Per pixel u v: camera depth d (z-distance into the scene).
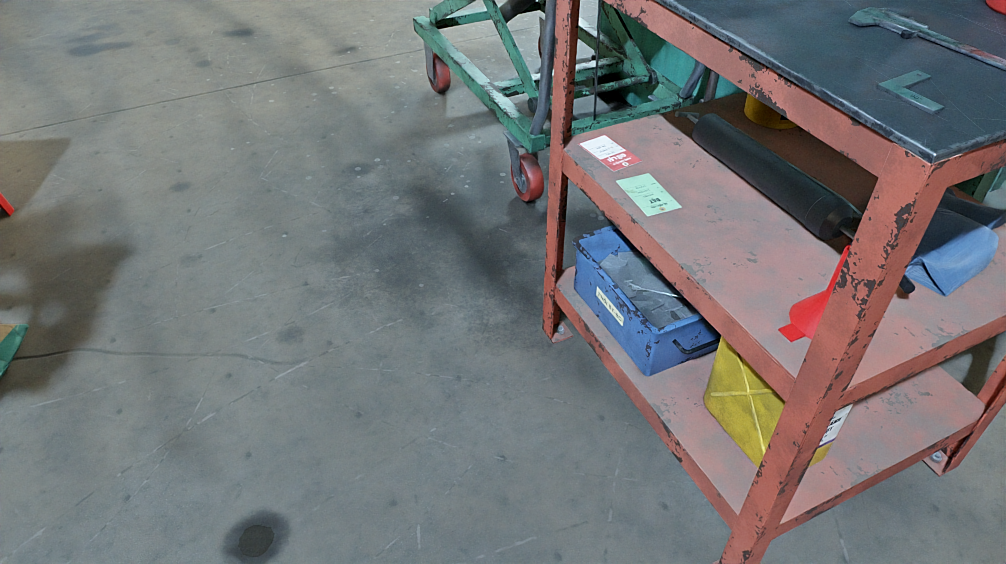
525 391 1.411
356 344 1.506
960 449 1.214
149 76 2.451
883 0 0.829
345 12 2.873
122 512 1.213
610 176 1.141
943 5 0.818
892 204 0.629
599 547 1.166
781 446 0.882
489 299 1.609
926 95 0.652
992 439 1.321
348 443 1.319
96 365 1.462
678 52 1.992
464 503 1.227
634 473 1.270
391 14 2.856
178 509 1.217
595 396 1.401
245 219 1.835
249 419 1.360
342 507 1.221
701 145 1.188
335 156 2.060
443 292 1.627
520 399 1.396
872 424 1.154
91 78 2.443
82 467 1.280
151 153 2.076
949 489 1.243
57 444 1.317
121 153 2.077
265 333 1.531
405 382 1.429
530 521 1.201
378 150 2.084
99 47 2.634
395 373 1.446
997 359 1.470
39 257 1.723
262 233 1.791
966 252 0.950
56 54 2.591
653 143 1.217
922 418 1.162
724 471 1.089
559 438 1.327
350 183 1.957
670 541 1.173
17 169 2.016
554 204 1.290
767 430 1.030
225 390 1.413
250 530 1.189
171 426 1.348
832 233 0.990
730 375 1.075
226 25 2.780
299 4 2.941
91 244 1.760
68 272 1.681
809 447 0.865
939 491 1.240
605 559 1.151
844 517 1.204
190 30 2.746
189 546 1.167
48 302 1.604
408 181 1.963
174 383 1.427
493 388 1.417
